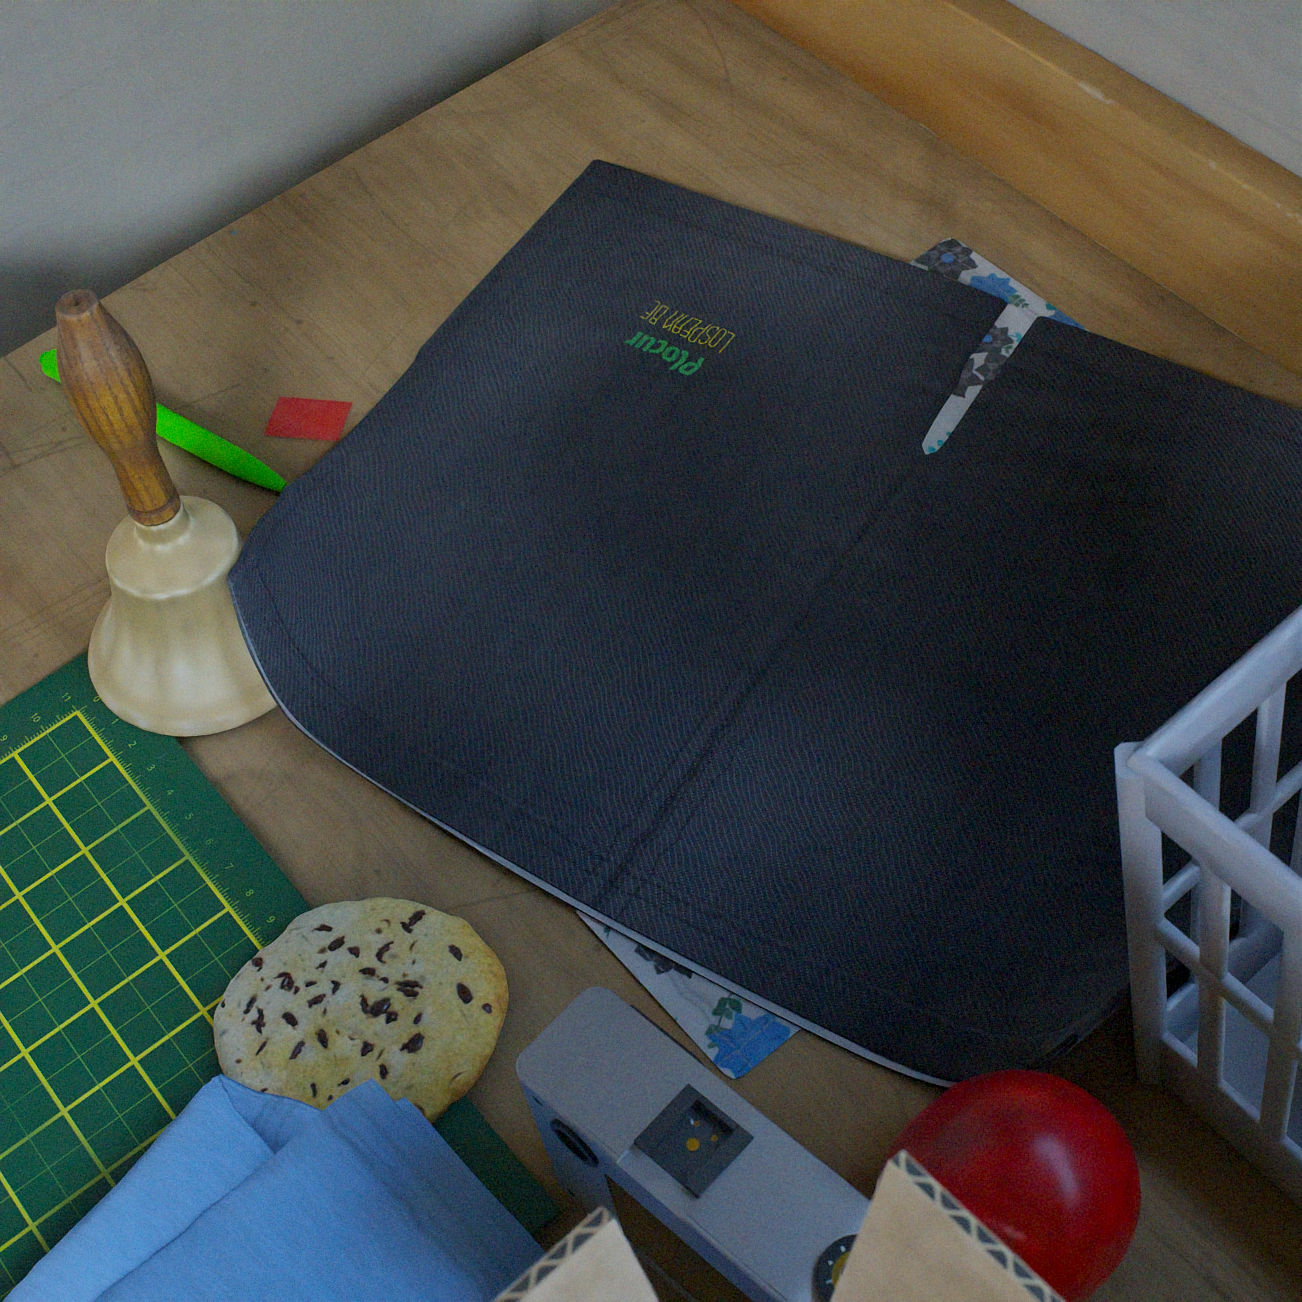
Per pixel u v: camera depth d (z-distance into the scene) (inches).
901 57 31.24
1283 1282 20.52
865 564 26.52
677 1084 19.18
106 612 26.72
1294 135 26.28
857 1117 22.09
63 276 38.35
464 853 24.61
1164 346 28.62
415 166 32.53
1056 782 24.25
